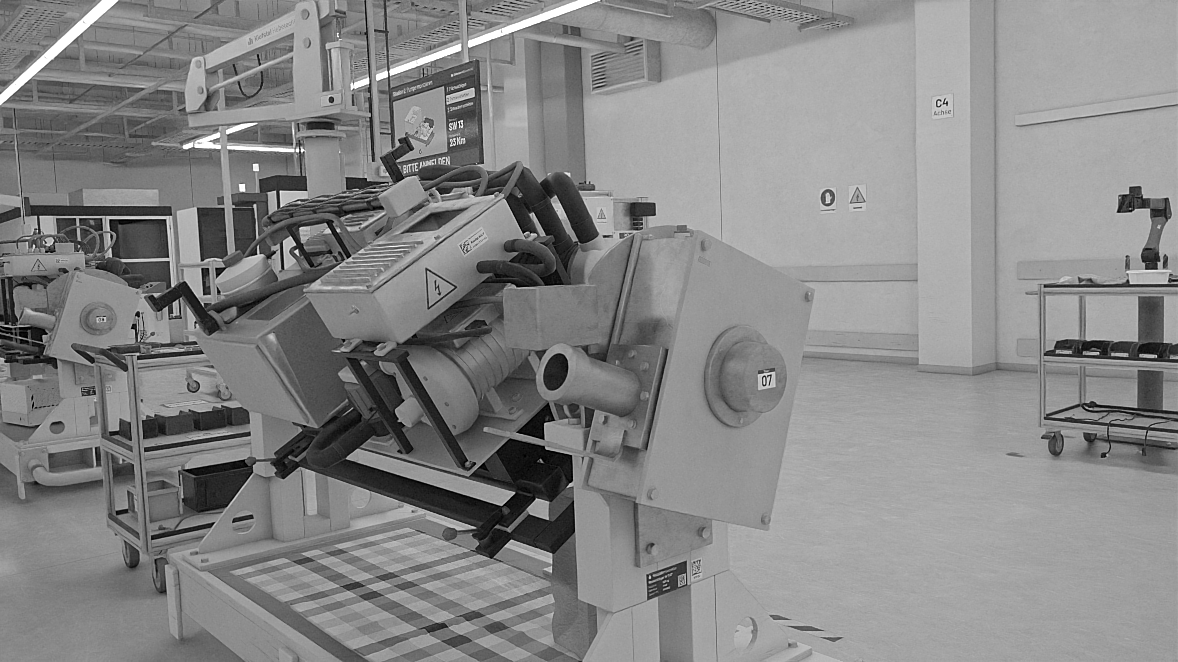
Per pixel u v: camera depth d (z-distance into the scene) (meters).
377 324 1.760
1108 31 7.465
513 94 12.758
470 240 1.832
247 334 2.203
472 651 2.094
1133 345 4.624
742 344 1.577
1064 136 7.785
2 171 16.327
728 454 1.604
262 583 2.607
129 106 13.223
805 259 9.863
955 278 8.142
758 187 10.258
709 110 10.704
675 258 1.572
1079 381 5.253
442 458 1.891
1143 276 4.563
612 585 1.670
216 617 2.621
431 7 7.633
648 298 1.595
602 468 1.566
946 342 8.254
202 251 11.793
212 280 8.260
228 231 9.989
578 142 12.325
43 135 16.717
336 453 2.032
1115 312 7.595
